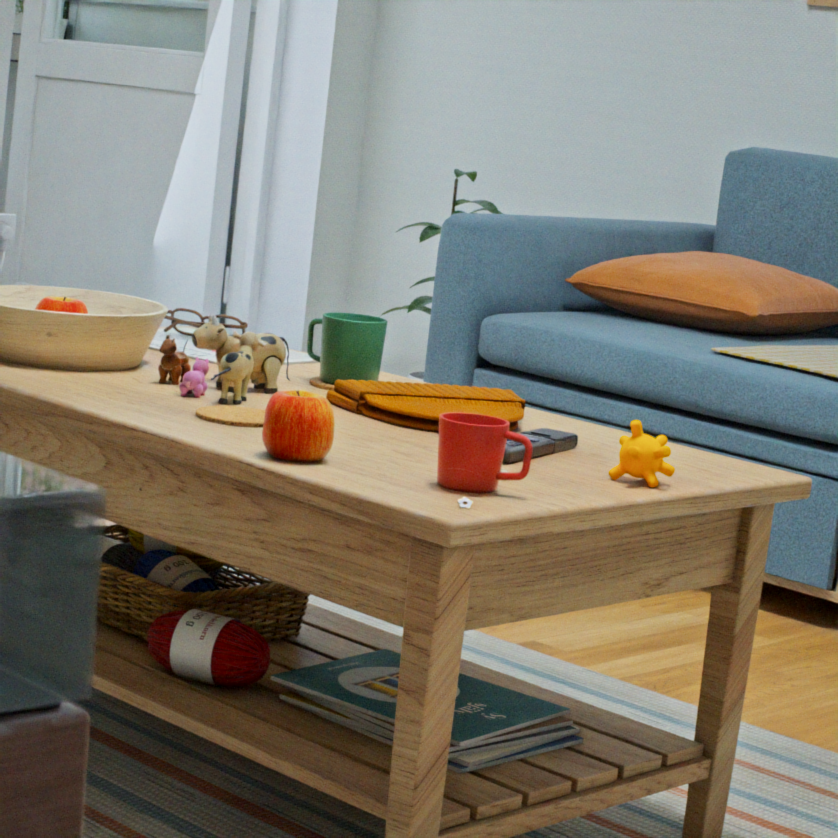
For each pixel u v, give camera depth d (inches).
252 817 94.31
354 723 91.59
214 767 100.47
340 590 82.59
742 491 89.77
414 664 79.31
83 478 93.78
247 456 84.35
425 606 78.79
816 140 180.17
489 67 205.84
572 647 130.64
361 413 97.56
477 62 206.90
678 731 114.47
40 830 26.39
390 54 215.09
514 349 157.70
